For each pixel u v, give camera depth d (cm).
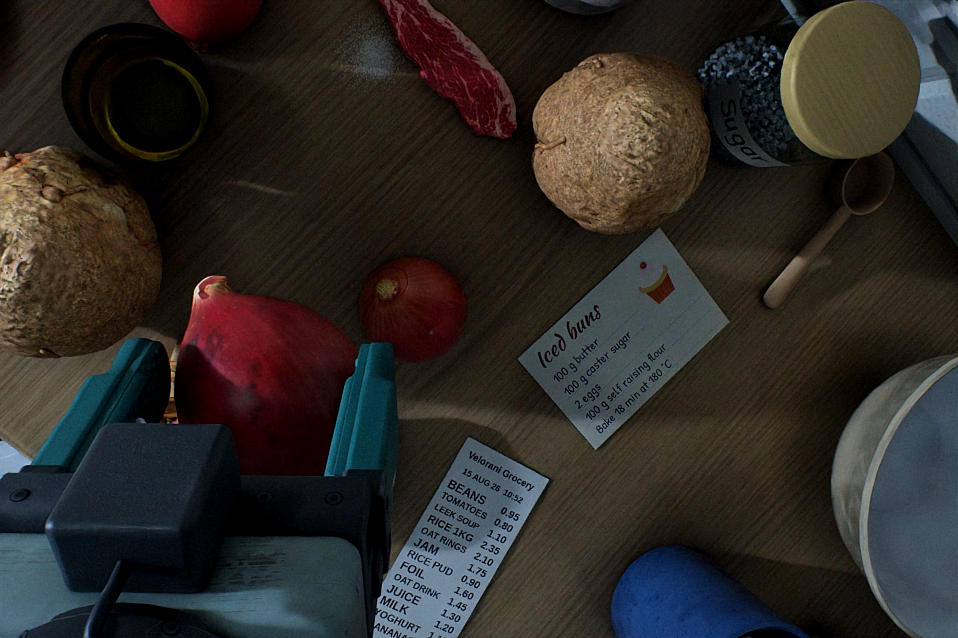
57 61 52.1
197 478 19.0
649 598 63.7
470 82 58.1
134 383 27.1
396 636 64.1
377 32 56.9
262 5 54.7
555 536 66.5
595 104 51.6
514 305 62.6
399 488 62.4
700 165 53.4
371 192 58.5
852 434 64.5
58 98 52.4
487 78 58.4
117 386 26.9
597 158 51.7
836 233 69.1
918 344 73.1
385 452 24.7
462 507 63.9
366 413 26.1
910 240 71.1
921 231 71.3
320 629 18.5
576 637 68.4
